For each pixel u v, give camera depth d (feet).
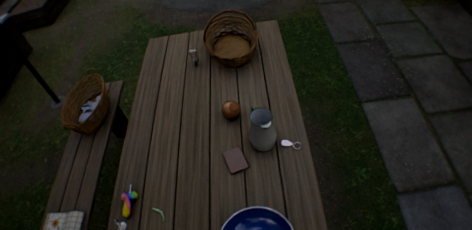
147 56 5.431
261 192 3.401
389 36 8.585
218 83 4.682
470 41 8.001
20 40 10.479
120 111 6.828
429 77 7.288
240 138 3.943
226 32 5.430
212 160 3.778
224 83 4.664
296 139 3.811
